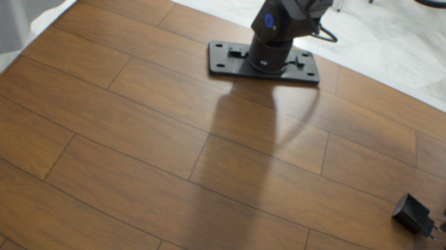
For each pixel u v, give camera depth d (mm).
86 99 489
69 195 400
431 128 592
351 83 617
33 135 437
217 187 447
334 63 641
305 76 587
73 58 530
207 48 598
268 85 572
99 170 429
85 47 549
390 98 616
